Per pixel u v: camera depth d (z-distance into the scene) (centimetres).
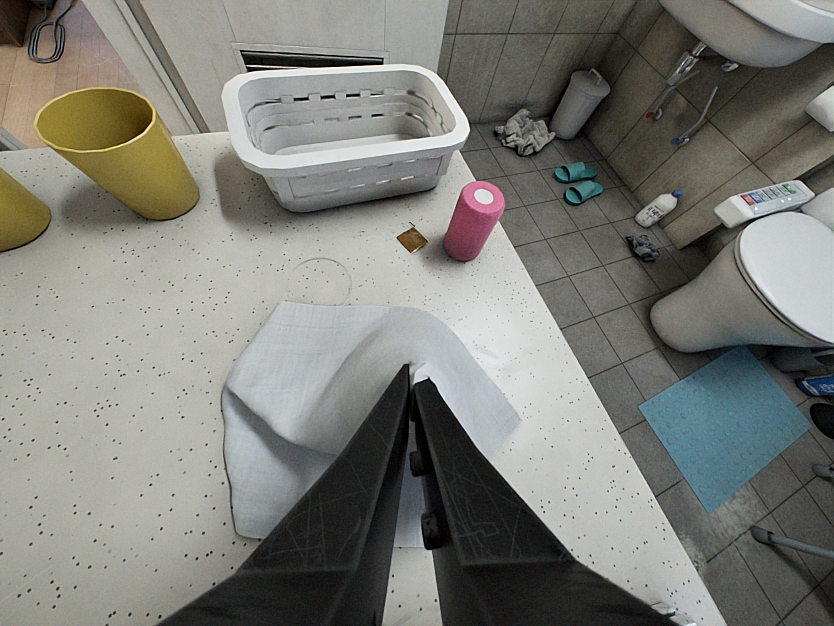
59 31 138.8
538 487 18.8
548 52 138.0
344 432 12.4
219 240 22.5
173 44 84.6
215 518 15.7
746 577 88.0
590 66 153.1
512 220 133.8
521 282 25.2
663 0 91.3
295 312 20.4
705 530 91.7
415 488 17.5
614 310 121.6
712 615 17.3
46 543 14.3
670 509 92.7
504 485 5.1
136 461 16.2
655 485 95.0
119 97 19.0
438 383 8.4
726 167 118.8
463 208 20.2
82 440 16.2
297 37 89.4
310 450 17.5
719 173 121.2
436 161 24.4
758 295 78.9
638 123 144.1
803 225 89.0
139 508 15.4
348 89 25.0
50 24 140.4
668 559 18.2
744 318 85.5
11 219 18.7
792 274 78.7
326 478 5.3
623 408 104.3
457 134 22.8
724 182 120.5
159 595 14.2
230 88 21.0
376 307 21.9
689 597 17.5
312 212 24.9
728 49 81.8
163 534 15.1
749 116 109.2
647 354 115.2
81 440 16.2
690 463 99.6
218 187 24.4
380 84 25.6
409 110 28.3
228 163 25.6
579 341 112.9
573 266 128.1
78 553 14.3
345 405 12.1
